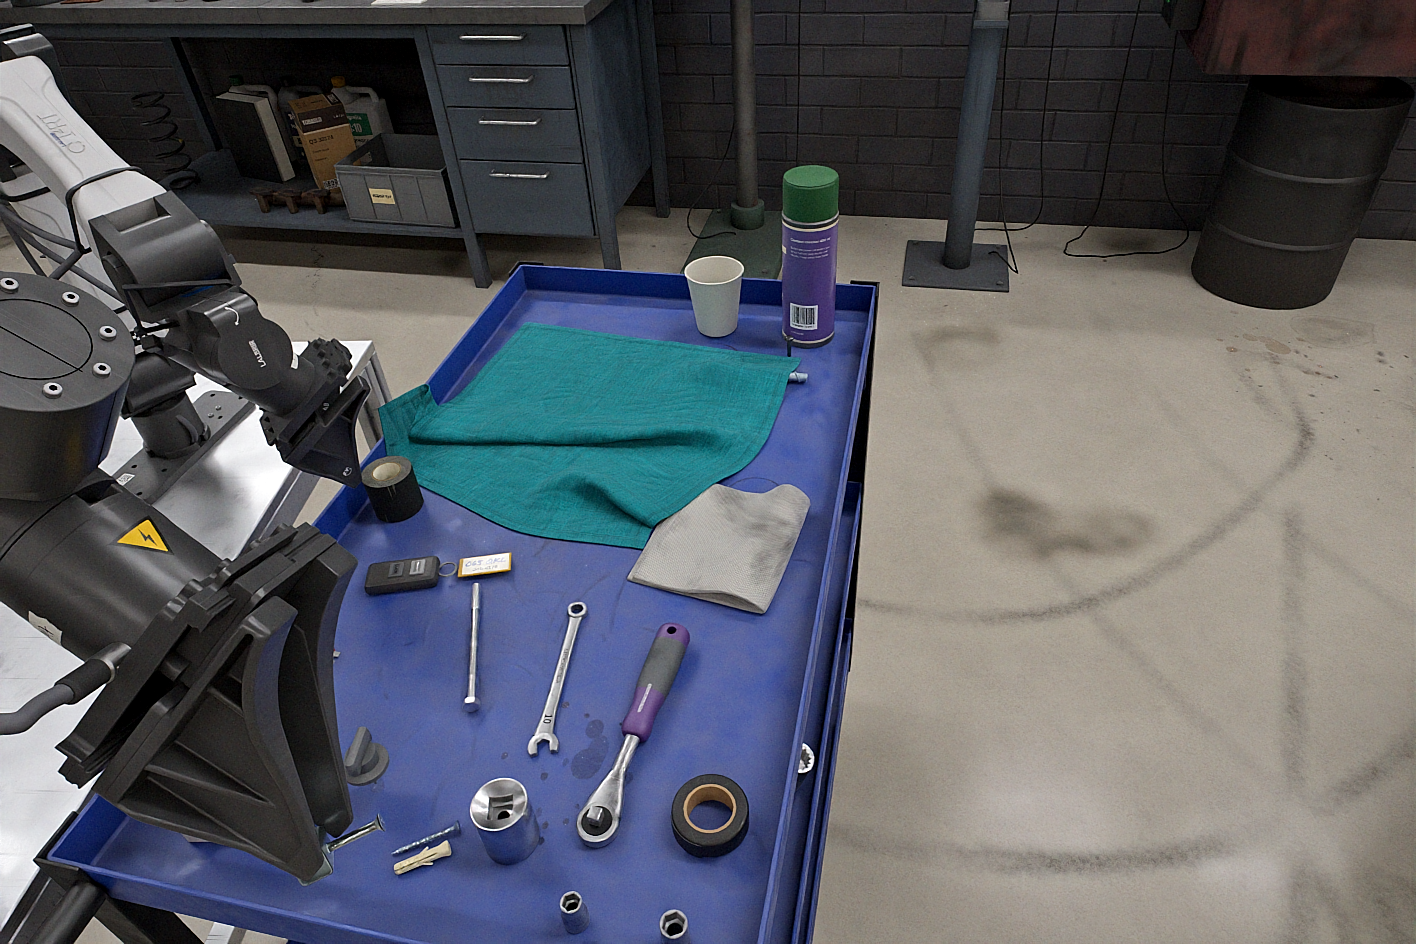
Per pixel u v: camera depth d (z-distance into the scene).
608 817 0.654
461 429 1.022
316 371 0.813
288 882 0.643
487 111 2.673
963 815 1.556
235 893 0.639
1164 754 1.624
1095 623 1.859
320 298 3.119
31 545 0.317
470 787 0.693
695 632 0.798
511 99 2.633
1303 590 1.896
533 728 0.730
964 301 2.871
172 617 0.308
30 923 0.662
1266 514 2.073
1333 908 1.407
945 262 3.019
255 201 3.296
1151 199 3.116
